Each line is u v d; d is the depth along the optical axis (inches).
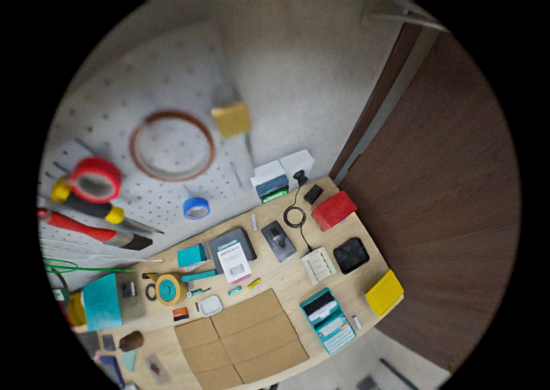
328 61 6.05
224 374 10.82
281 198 20.70
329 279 16.13
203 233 18.52
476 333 5.25
